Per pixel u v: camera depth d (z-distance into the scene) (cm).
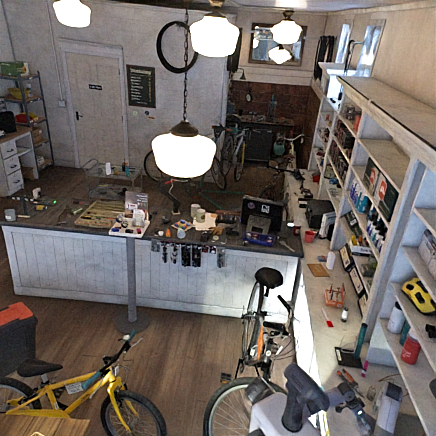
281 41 601.0
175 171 240.3
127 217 360.9
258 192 733.8
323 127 583.0
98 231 384.6
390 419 179.6
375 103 285.9
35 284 424.3
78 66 694.5
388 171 269.5
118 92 705.6
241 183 769.1
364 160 355.0
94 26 664.4
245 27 829.4
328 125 493.8
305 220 453.5
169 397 328.2
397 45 369.9
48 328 389.1
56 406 280.9
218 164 760.1
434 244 204.2
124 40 668.1
